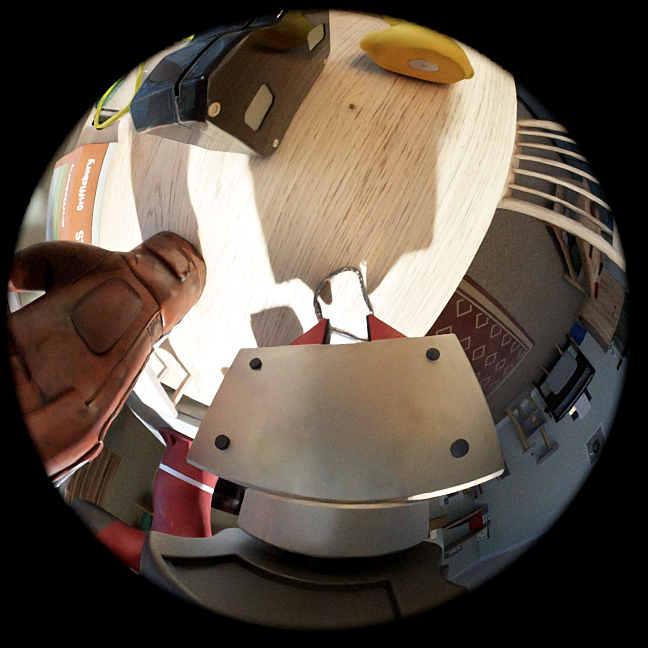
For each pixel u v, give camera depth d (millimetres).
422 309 152
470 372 58
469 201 100
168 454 258
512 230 645
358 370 74
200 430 60
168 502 169
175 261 107
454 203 104
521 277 775
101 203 92
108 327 54
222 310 163
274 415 64
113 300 62
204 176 103
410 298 148
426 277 137
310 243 131
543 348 1063
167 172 95
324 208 117
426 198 106
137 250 92
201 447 54
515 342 1033
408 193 106
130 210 108
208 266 142
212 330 176
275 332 172
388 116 75
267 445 54
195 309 164
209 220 122
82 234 83
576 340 783
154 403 160
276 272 143
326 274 142
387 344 81
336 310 157
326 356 83
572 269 495
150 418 283
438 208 108
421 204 109
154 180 97
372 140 88
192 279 123
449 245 122
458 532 921
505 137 53
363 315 158
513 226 631
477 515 992
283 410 65
